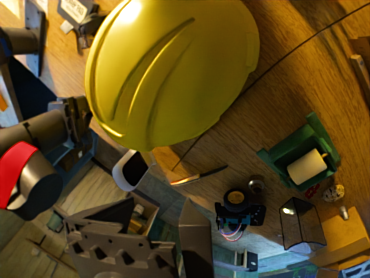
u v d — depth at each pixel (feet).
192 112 0.414
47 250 2.088
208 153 1.070
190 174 1.218
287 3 0.420
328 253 1.204
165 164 1.149
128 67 0.229
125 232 0.229
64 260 2.539
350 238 1.325
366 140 0.923
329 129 0.900
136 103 0.296
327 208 1.511
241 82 0.565
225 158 1.098
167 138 0.484
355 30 0.448
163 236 7.075
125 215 0.392
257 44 0.490
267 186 1.286
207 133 0.960
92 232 0.170
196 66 0.308
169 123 0.408
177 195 5.857
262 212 1.288
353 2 0.331
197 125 0.497
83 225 0.191
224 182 1.268
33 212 0.174
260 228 1.810
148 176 5.175
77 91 0.621
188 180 1.179
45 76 0.414
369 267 8.166
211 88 0.387
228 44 0.332
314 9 0.421
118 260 0.171
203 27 0.253
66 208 2.745
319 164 0.840
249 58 0.474
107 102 0.275
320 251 1.516
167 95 0.326
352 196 1.371
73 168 3.288
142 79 0.260
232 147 1.032
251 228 1.814
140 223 5.136
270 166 1.103
